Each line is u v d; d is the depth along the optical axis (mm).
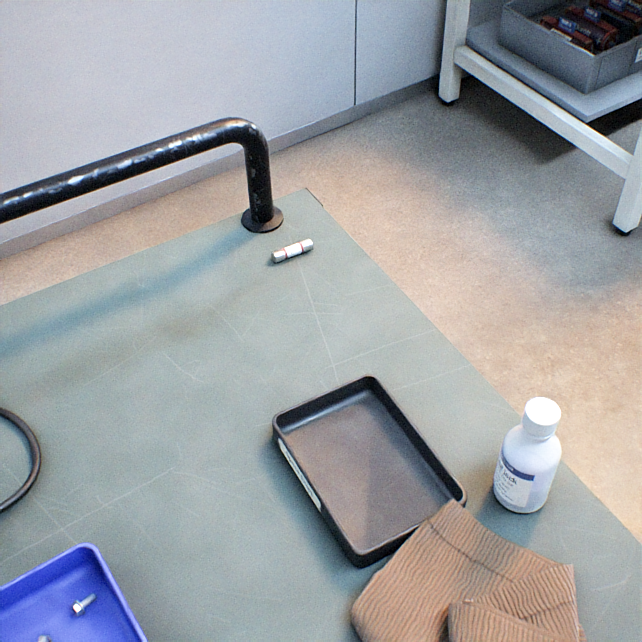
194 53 1874
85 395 668
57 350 701
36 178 1851
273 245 783
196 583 560
